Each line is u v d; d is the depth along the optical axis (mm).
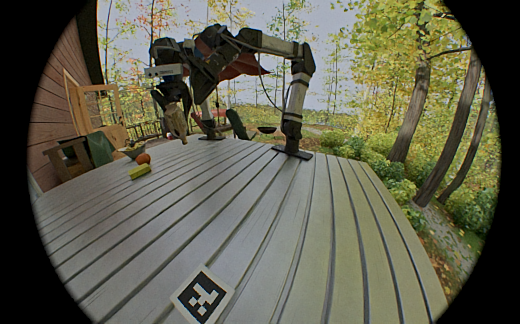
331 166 388
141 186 235
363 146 2285
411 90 1740
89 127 904
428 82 745
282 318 59
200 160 414
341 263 108
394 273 68
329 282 94
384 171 1405
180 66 179
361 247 125
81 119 732
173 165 373
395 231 125
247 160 424
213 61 230
